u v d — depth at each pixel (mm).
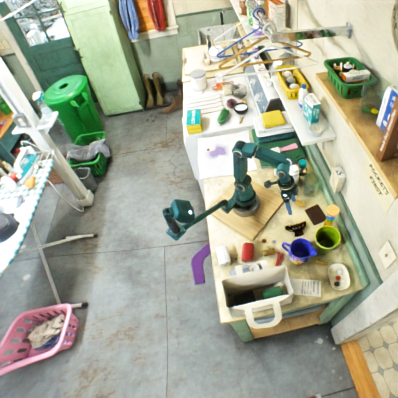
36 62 3286
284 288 1098
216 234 1331
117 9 2962
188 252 2140
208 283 1931
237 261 1215
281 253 1230
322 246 1130
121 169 2880
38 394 1454
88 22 2741
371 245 992
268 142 1757
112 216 2423
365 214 1026
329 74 887
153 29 3388
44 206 2508
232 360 1504
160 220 2386
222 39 3570
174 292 1878
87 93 3014
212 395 1378
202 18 3422
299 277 1131
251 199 1348
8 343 1496
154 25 3265
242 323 1098
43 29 3041
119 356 1538
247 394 1373
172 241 2222
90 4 2620
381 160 626
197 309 1775
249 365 1478
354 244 1158
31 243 2184
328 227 1206
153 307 1785
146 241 2224
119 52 3042
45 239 2217
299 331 1614
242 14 1919
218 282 1139
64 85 3160
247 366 1474
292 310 1122
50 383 1476
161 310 1768
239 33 2734
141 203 2534
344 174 1186
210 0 3291
